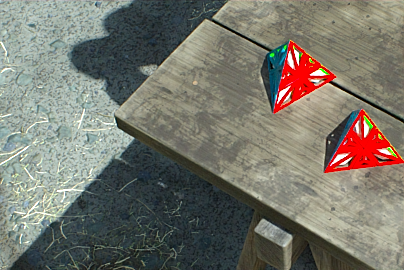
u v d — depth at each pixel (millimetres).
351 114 1271
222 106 1286
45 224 2148
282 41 1338
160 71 1318
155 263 2098
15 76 2363
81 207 2167
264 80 1306
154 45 2397
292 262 1274
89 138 2264
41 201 2182
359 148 1214
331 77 1300
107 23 2437
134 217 2155
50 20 2449
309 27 1349
